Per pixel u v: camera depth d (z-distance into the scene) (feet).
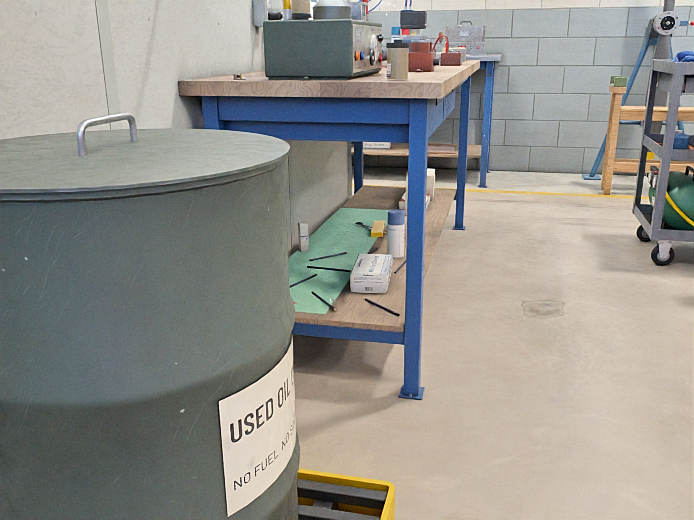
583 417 5.943
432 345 7.375
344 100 5.596
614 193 14.628
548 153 16.849
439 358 7.071
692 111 13.579
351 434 5.713
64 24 4.213
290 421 3.137
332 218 9.906
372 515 4.452
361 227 9.410
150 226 2.265
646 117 10.595
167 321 2.390
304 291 7.005
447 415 5.992
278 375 2.919
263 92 5.548
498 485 5.042
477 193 14.734
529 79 16.407
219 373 2.554
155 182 2.205
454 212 13.111
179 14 5.650
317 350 7.278
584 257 10.327
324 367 6.895
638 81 15.844
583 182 15.788
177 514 2.639
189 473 2.611
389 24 16.786
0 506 2.661
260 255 2.654
